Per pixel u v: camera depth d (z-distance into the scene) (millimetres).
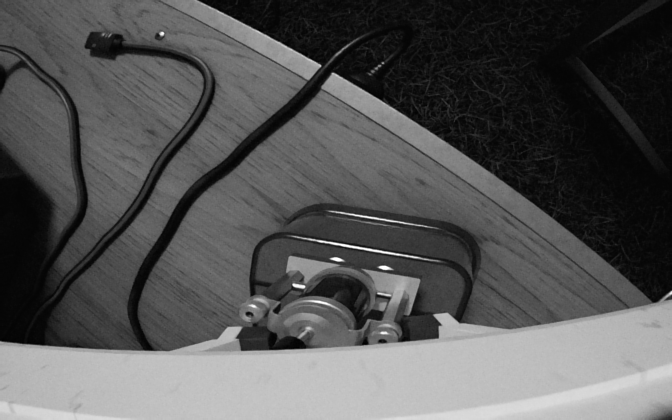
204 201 267
